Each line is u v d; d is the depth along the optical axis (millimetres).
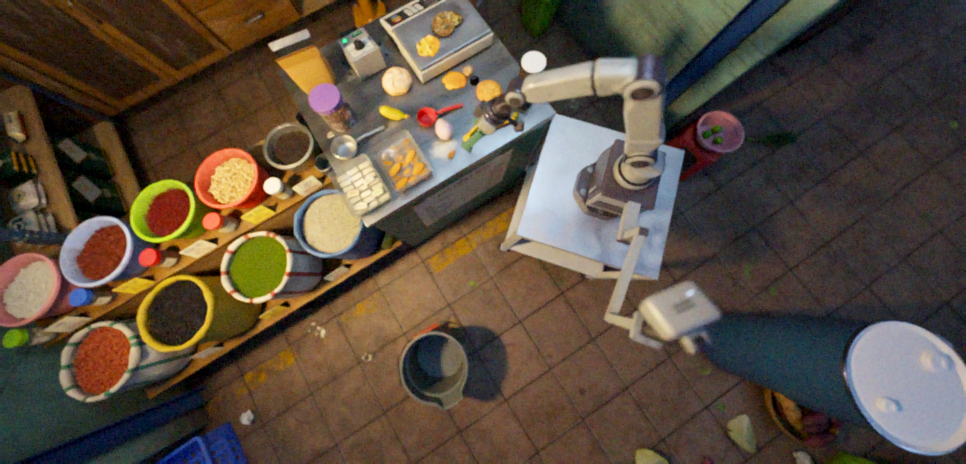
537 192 1142
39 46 1461
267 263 1225
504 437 1571
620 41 1747
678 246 1755
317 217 1256
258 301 1163
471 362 1651
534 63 849
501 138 1015
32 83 1565
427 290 1736
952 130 1864
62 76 1603
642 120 630
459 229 1805
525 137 1125
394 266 1768
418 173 954
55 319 1180
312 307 1730
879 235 1742
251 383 1654
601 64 538
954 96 1911
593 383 1616
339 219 1244
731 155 1863
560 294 1717
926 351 982
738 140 1552
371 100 1056
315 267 1378
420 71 1004
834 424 1475
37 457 1032
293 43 914
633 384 1610
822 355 1049
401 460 1560
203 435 1461
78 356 1170
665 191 1132
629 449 1548
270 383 1652
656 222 1108
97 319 1192
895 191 1793
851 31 2025
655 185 916
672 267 1731
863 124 1885
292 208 1289
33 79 1554
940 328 1633
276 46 905
